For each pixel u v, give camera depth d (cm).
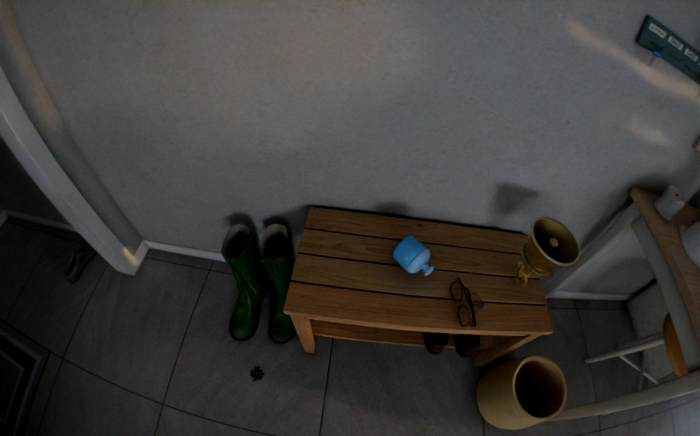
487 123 58.4
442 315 66.4
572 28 38.0
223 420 81.4
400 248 69.9
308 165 74.3
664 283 50.1
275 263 85.7
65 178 68.6
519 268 71.5
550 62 44.5
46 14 36.2
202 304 107.5
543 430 82.7
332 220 82.4
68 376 77.4
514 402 68.1
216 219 98.0
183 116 63.7
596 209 73.3
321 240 77.8
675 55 32.6
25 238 113.8
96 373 81.6
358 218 83.5
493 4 38.7
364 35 46.9
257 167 76.4
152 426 75.0
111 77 53.4
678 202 49.3
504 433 83.2
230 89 57.6
